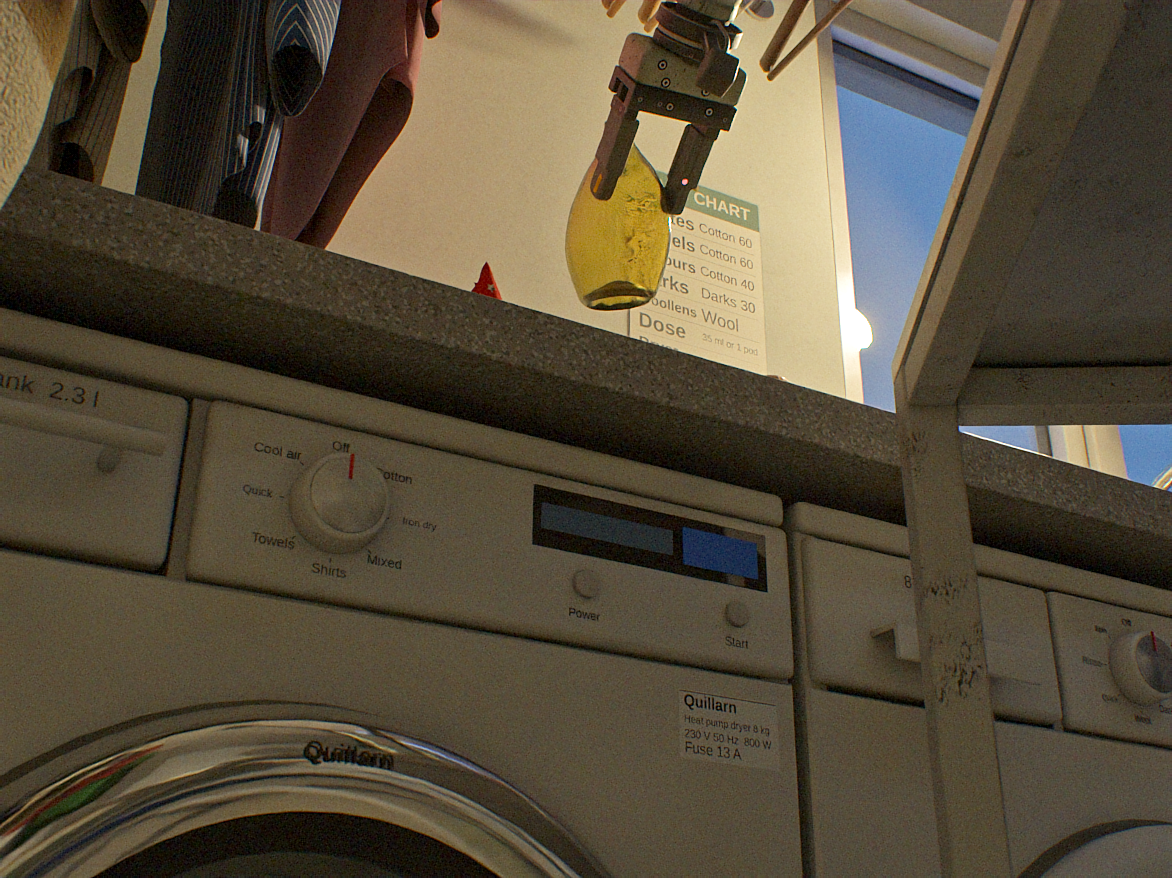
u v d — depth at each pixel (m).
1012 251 0.650
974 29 2.290
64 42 0.595
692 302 1.738
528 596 0.767
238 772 0.610
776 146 1.934
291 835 0.629
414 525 0.750
